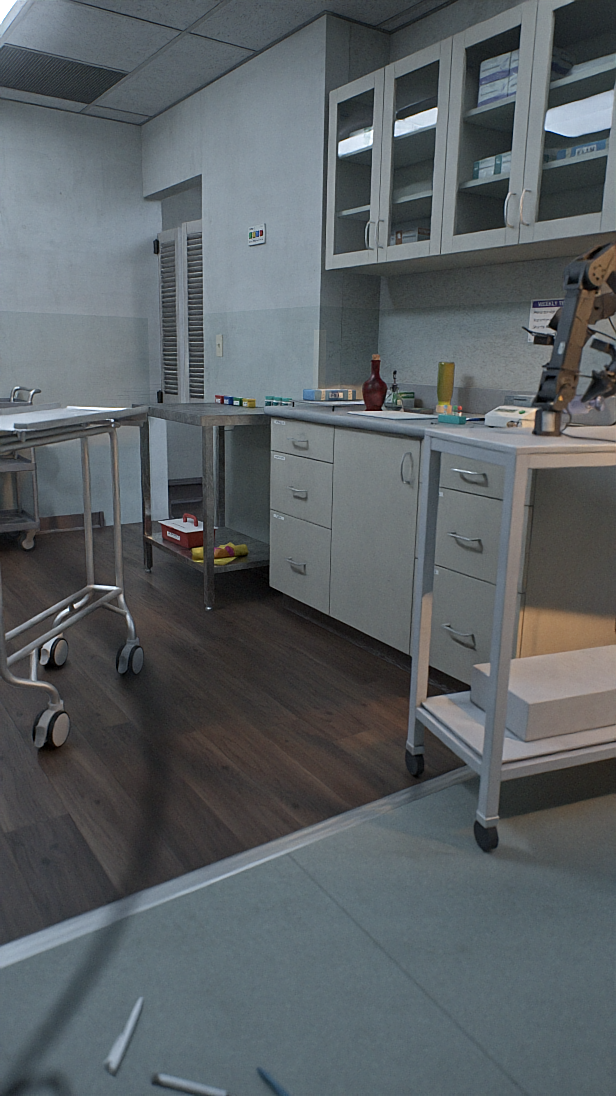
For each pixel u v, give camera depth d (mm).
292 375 3514
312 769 2099
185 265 4375
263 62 3421
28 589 3616
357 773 2084
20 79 3842
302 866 1697
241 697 2529
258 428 3825
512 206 2369
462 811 1917
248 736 2272
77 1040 1257
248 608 3416
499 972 1416
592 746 1834
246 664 2799
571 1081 1205
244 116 3603
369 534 2733
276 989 1367
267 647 2966
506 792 2006
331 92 3039
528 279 2758
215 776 2053
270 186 3487
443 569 2434
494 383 2946
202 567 3344
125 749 2182
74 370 4647
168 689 2577
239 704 2478
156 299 4844
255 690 2584
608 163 2086
